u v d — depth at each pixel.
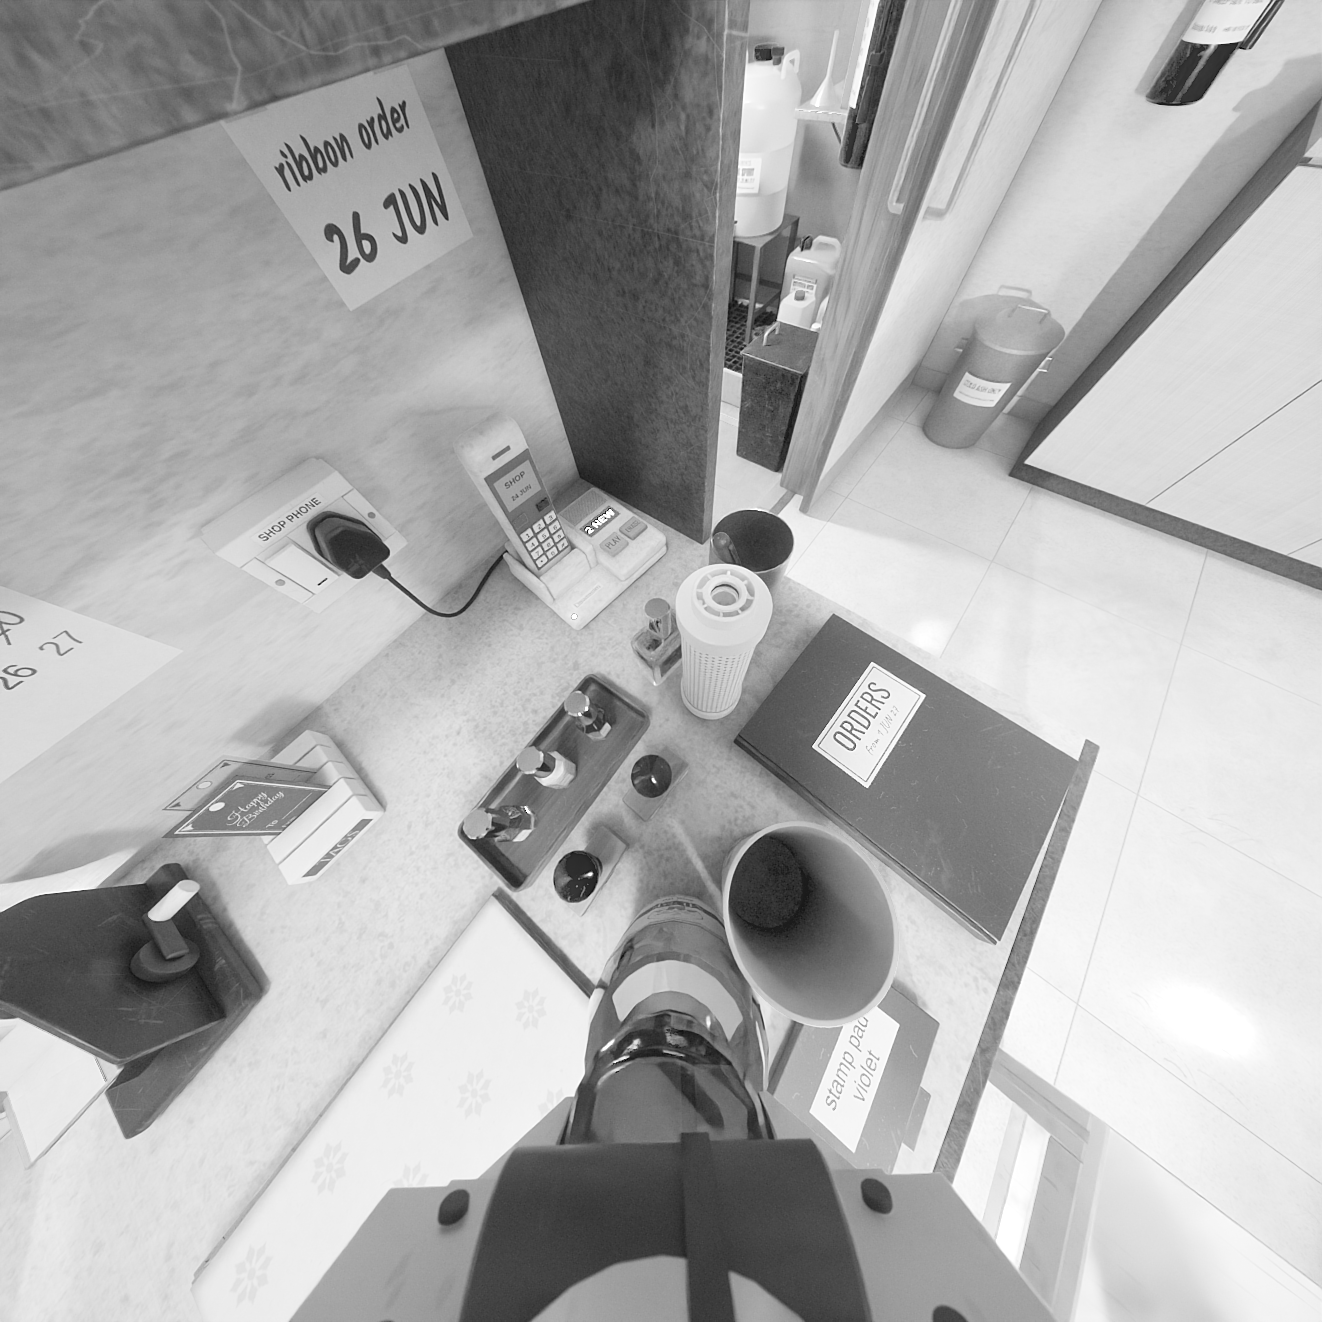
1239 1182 0.772
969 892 0.263
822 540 1.538
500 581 0.432
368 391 0.279
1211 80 0.966
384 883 0.308
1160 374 1.135
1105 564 1.401
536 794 0.327
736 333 1.987
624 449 0.393
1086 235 1.306
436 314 0.286
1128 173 1.182
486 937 0.277
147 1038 0.230
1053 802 0.283
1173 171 1.137
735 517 0.333
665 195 0.207
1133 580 1.365
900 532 1.528
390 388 0.288
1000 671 1.257
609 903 0.291
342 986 0.281
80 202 0.167
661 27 0.163
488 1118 0.237
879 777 0.299
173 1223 0.235
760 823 0.308
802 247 1.667
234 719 0.327
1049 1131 0.377
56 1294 0.226
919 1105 0.225
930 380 1.859
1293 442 1.078
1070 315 1.453
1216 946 0.928
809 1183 0.070
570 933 0.285
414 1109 0.241
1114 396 1.223
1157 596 1.332
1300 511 1.160
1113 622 1.302
